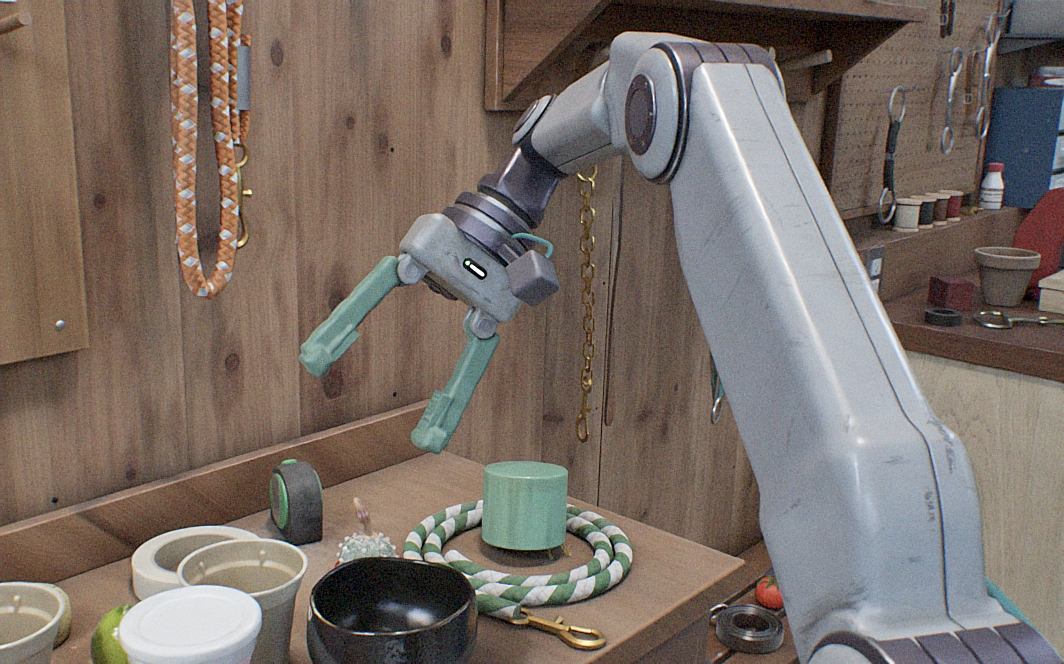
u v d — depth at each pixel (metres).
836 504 0.380
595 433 1.575
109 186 0.941
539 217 0.746
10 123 0.849
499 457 1.417
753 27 1.649
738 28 1.618
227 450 1.088
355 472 1.188
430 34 1.188
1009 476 1.818
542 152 0.708
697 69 0.493
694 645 0.994
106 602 0.913
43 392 0.932
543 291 0.678
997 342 1.783
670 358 1.692
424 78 1.194
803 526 0.402
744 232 0.445
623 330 1.578
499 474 0.994
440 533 1.027
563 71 1.335
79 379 0.954
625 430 1.633
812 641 0.392
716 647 1.669
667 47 0.507
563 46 1.203
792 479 0.410
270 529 1.059
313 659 0.758
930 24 2.148
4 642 0.766
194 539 0.986
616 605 0.933
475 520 1.071
